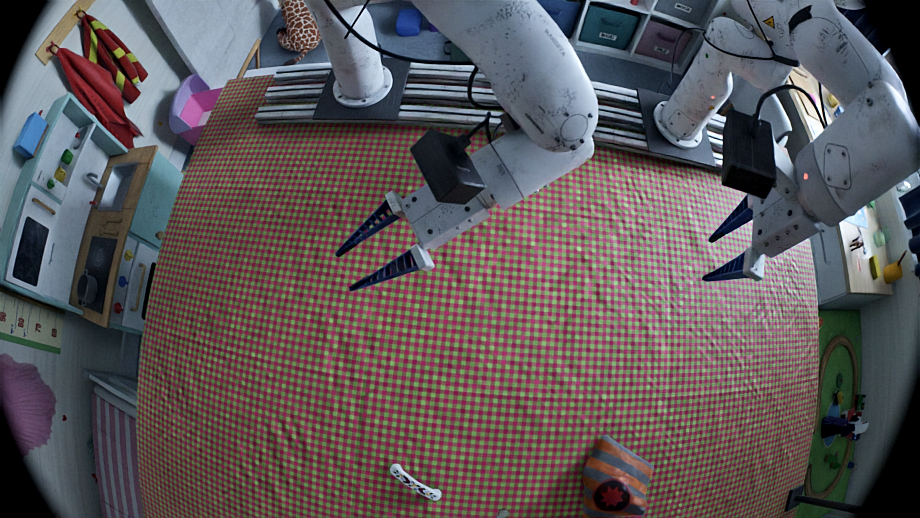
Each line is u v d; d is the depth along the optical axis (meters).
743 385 0.563
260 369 0.585
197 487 0.502
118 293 0.944
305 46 1.794
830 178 0.172
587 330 0.608
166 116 1.448
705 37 0.465
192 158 0.725
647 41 1.726
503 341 0.604
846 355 0.852
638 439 0.545
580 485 0.524
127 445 0.879
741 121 0.237
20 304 0.586
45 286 0.732
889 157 0.104
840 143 0.152
